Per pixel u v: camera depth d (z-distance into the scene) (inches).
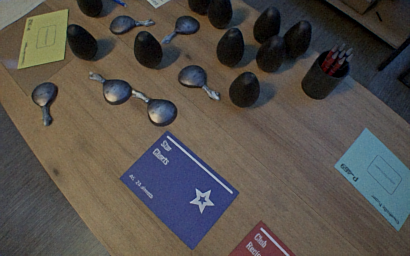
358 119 22.02
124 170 20.30
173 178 19.94
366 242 17.97
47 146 21.09
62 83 23.55
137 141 21.26
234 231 18.50
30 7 27.83
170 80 23.60
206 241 18.24
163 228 18.59
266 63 21.99
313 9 75.46
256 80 19.18
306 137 21.36
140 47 21.05
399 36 59.72
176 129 21.67
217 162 20.54
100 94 23.04
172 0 27.74
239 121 21.95
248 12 27.00
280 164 20.46
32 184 54.64
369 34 71.92
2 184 54.50
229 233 18.45
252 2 76.23
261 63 22.38
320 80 20.35
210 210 19.00
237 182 19.91
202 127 21.74
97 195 19.52
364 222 18.56
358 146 20.90
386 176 19.84
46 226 51.15
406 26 61.34
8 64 24.58
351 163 20.32
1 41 25.89
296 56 23.66
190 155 20.67
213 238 18.32
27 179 55.06
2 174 55.43
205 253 17.92
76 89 23.27
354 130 21.60
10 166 56.21
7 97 23.03
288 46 22.87
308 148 20.98
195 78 22.89
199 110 22.38
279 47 20.52
